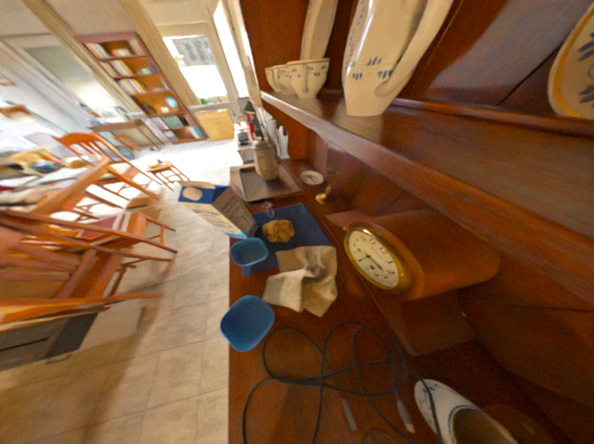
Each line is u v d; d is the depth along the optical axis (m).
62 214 2.003
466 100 0.171
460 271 0.169
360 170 0.399
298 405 0.218
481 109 0.121
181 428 0.690
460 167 0.074
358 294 0.316
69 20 2.195
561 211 0.050
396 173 0.096
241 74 2.442
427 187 0.081
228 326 0.277
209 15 2.402
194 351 0.883
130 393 0.781
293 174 0.705
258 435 0.202
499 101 0.150
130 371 0.842
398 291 0.207
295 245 0.417
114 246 1.062
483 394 0.212
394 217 0.232
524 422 0.190
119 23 2.300
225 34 2.198
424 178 0.080
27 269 0.671
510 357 0.214
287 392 0.227
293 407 0.217
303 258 0.370
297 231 0.453
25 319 0.755
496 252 0.173
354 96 0.145
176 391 0.774
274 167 0.604
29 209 0.883
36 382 0.838
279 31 0.401
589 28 0.086
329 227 0.427
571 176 0.063
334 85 0.384
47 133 2.410
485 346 0.242
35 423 0.733
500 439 0.159
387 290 0.227
